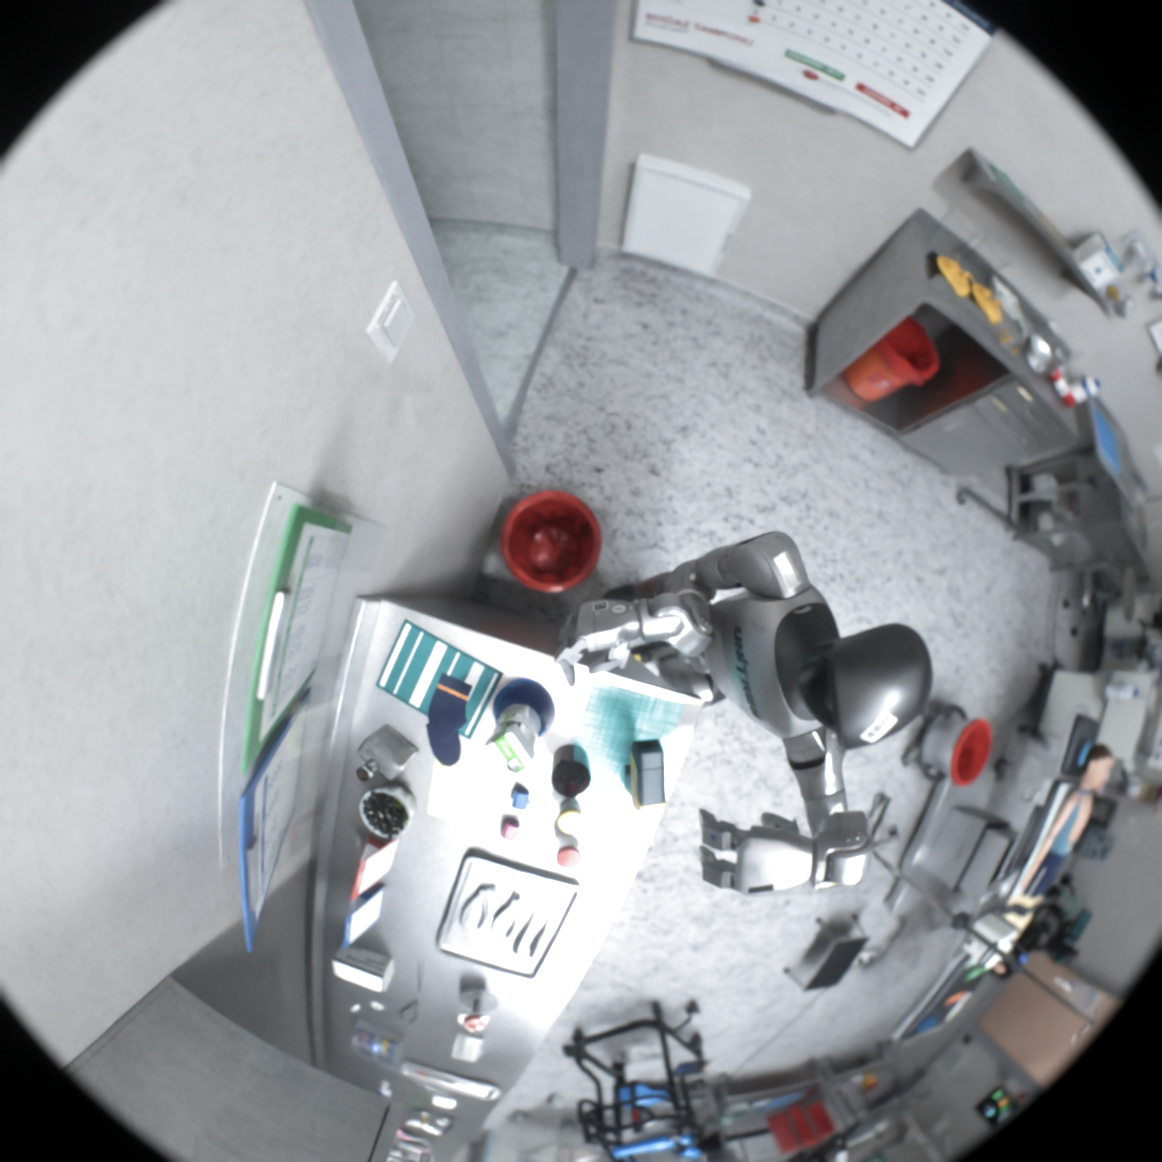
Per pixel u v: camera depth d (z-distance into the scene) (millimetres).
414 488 775
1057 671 1421
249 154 154
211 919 323
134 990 139
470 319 1680
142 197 99
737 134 820
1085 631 1617
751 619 533
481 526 1413
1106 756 644
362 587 680
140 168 81
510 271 1692
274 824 397
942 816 1451
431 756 714
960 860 1211
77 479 151
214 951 313
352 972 613
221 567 335
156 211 117
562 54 600
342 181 265
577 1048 1344
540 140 1060
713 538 1637
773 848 356
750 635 536
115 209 86
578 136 941
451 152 1158
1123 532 829
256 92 111
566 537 1629
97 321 122
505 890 699
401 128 1011
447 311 609
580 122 876
